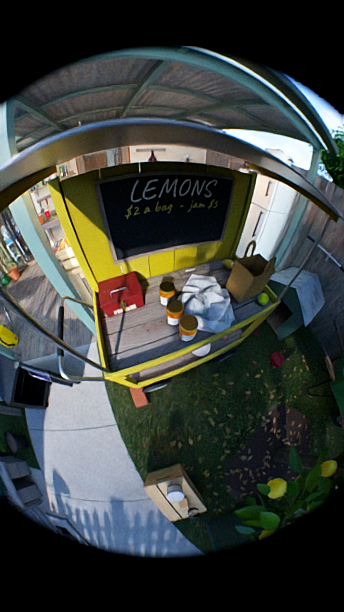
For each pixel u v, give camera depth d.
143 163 0.361
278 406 0.917
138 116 0.997
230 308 0.687
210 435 0.854
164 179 0.432
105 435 0.844
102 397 1.068
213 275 0.844
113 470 0.618
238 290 0.687
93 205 0.421
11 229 1.600
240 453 0.696
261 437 0.756
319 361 1.095
